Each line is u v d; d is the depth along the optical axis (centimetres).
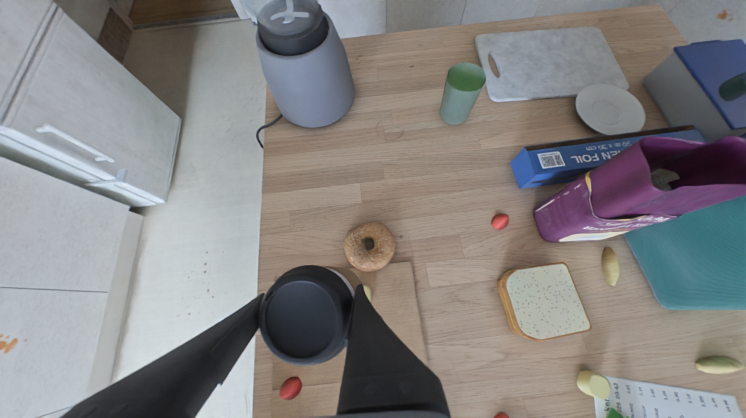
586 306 41.1
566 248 44.3
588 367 38.3
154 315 129.8
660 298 40.1
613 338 39.4
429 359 39.4
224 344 13.7
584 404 36.7
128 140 127.2
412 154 51.7
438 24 168.9
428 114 54.9
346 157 52.0
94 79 113.9
